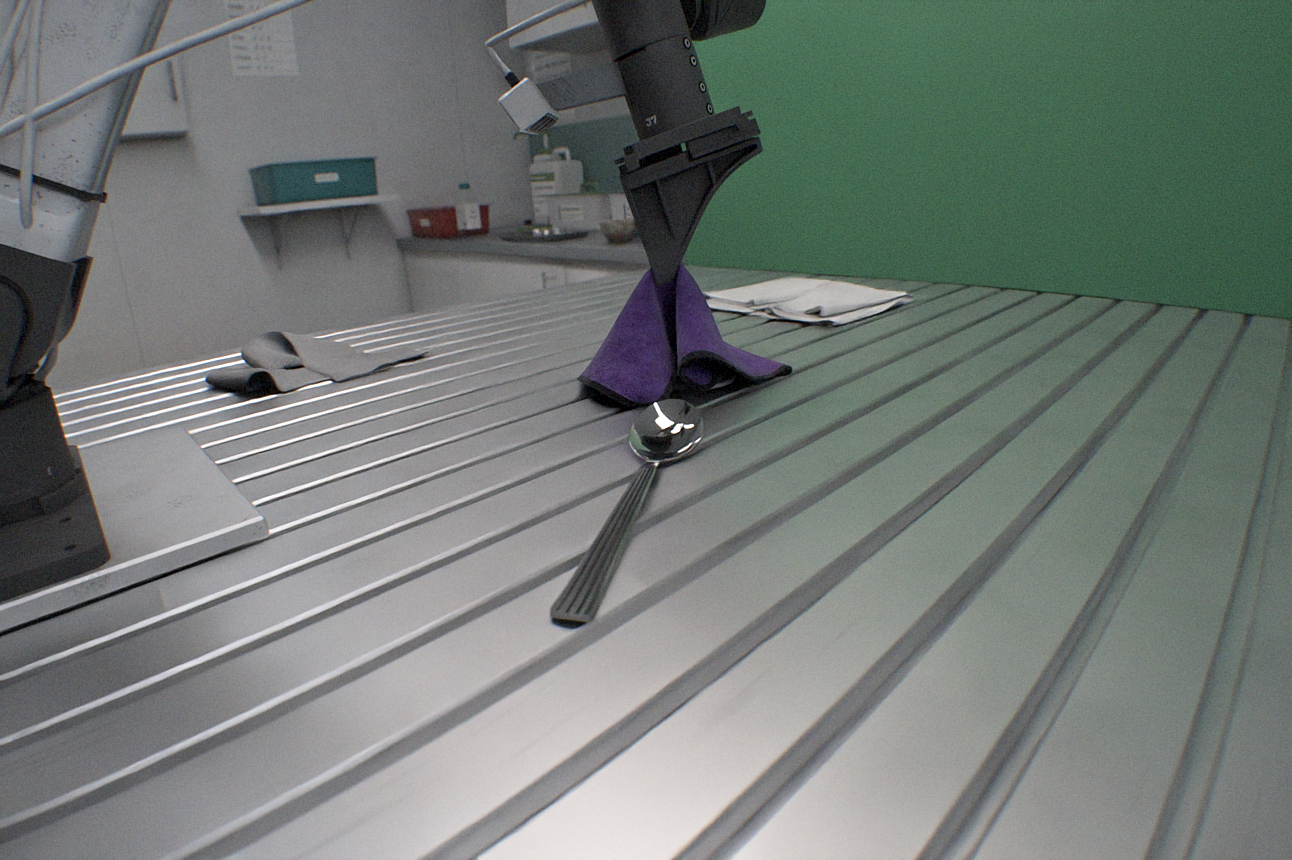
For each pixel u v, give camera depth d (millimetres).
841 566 298
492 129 2697
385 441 466
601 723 213
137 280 1962
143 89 1784
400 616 272
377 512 363
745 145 471
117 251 1908
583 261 1782
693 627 256
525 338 749
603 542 308
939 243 924
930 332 672
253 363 663
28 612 266
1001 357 575
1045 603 254
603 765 211
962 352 597
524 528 348
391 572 305
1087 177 772
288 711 230
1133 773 176
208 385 640
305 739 209
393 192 2474
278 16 2078
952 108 863
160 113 1829
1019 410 453
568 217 2350
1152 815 162
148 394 623
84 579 282
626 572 295
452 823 179
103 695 227
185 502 355
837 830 171
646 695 224
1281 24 588
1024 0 764
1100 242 781
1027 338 631
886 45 900
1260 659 210
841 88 964
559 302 962
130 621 271
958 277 918
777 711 213
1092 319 718
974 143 855
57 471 332
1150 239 741
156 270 1994
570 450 431
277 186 1978
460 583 293
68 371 1872
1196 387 475
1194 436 421
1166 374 507
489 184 2736
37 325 301
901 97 906
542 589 286
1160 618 238
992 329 671
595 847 170
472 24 2547
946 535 308
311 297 2345
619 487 376
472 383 590
